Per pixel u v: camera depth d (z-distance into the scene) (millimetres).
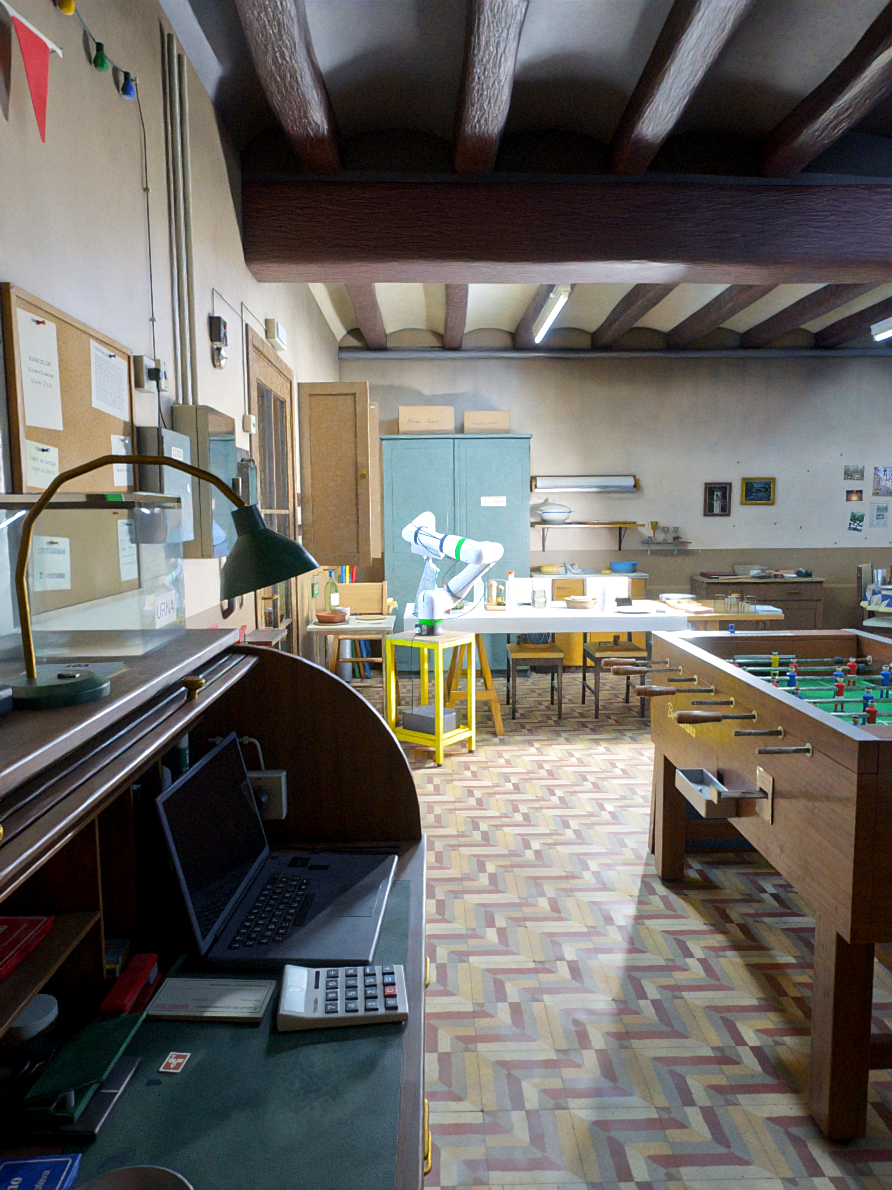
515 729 4980
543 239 3303
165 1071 863
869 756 1536
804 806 1759
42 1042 889
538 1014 2146
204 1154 750
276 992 1004
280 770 1441
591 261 3332
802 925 2595
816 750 1701
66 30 1667
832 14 2503
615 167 3237
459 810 3630
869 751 1535
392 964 1034
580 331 6769
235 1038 917
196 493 2344
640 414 6850
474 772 4160
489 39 2323
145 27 2140
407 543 6384
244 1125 786
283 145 3234
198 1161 742
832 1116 1677
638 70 2751
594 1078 1901
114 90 1921
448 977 2321
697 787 2263
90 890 975
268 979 1033
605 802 3711
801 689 2318
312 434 4610
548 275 3471
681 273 3476
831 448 6910
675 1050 1998
